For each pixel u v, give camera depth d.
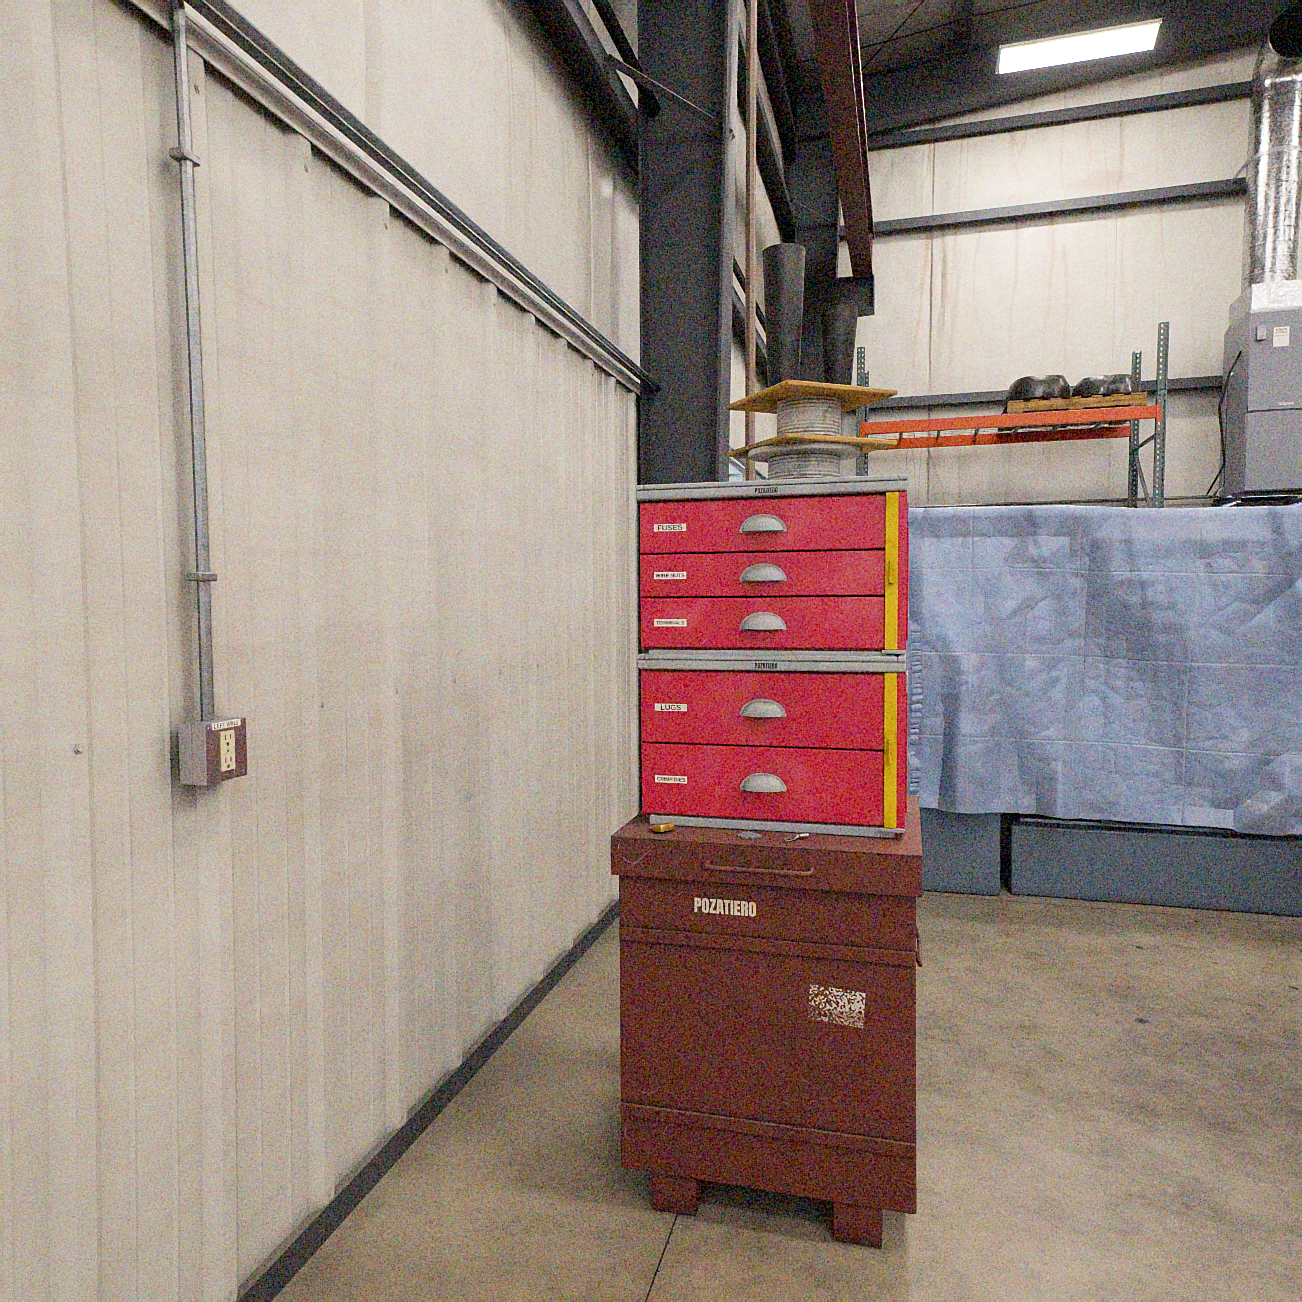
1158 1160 2.349
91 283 1.488
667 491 2.134
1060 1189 2.231
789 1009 2.038
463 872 2.725
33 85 1.377
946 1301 1.882
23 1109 1.390
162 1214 1.649
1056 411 8.952
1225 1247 2.048
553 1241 2.052
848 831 2.089
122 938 1.552
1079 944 3.779
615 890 4.117
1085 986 3.374
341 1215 2.121
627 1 4.654
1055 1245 2.043
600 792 3.932
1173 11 9.357
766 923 2.042
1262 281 9.004
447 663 2.592
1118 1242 2.056
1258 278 9.028
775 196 9.746
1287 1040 2.984
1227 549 4.057
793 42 9.714
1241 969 3.540
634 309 4.851
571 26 3.556
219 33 1.952
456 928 2.644
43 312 1.390
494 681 2.890
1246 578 4.047
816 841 2.043
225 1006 1.757
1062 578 4.247
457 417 2.669
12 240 1.362
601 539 3.929
